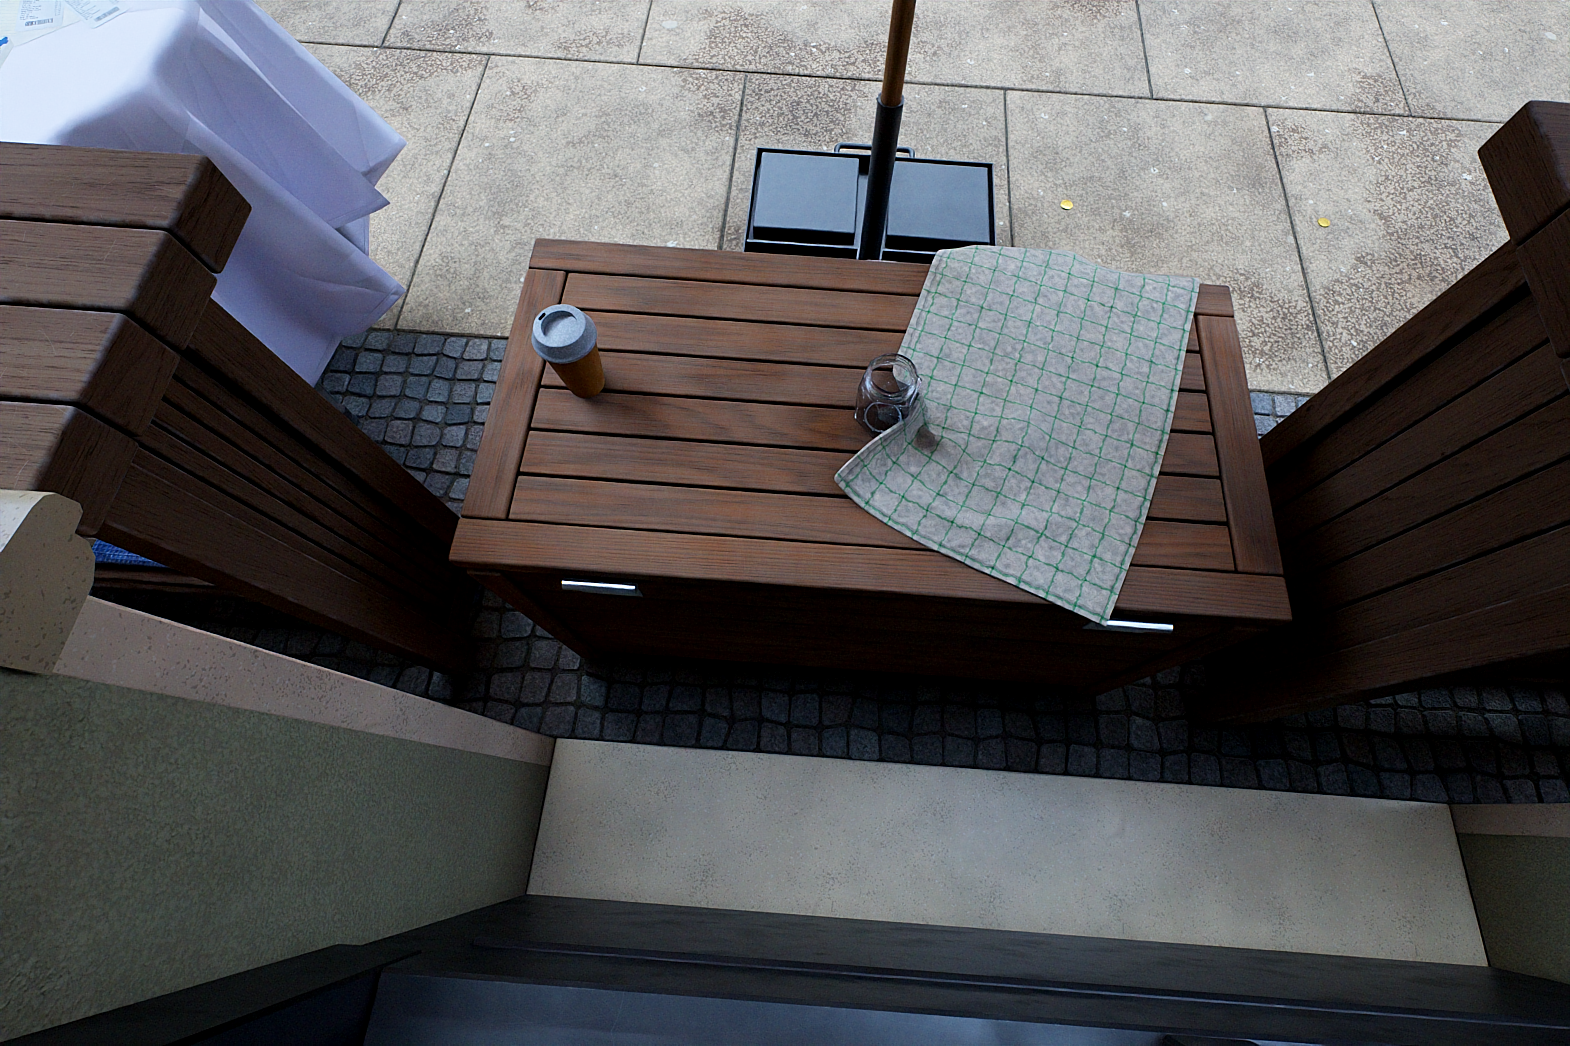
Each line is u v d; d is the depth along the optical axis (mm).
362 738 738
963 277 1036
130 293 554
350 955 672
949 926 1211
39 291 553
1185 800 1306
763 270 1039
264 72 1177
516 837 1172
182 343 599
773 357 985
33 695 418
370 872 769
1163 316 1019
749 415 950
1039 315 1016
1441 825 1299
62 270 561
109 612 462
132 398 559
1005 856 1265
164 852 514
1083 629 964
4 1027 416
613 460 921
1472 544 826
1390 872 1268
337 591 956
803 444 936
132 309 555
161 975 519
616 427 939
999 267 1045
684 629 1119
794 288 1032
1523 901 1170
